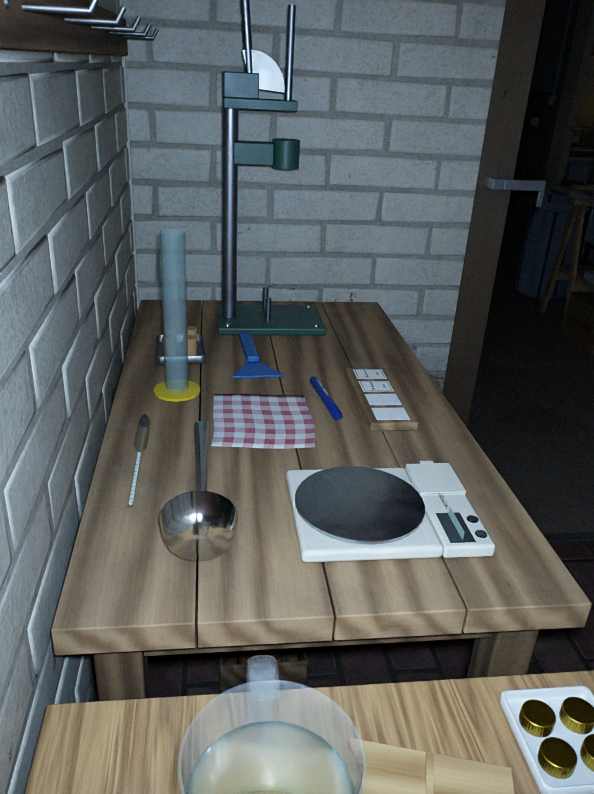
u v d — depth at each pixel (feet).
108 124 3.707
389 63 4.587
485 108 4.785
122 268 4.250
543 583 2.405
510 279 15.841
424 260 5.238
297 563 2.436
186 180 4.770
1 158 1.776
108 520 2.606
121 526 2.577
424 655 5.494
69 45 2.348
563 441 8.856
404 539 2.486
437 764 1.915
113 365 3.844
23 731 1.966
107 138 3.658
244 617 2.186
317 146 4.772
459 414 5.881
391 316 5.423
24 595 1.972
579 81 16.734
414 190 4.996
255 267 5.103
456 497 2.750
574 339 12.208
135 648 2.170
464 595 2.329
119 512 2.655
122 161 4.321
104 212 3.544
